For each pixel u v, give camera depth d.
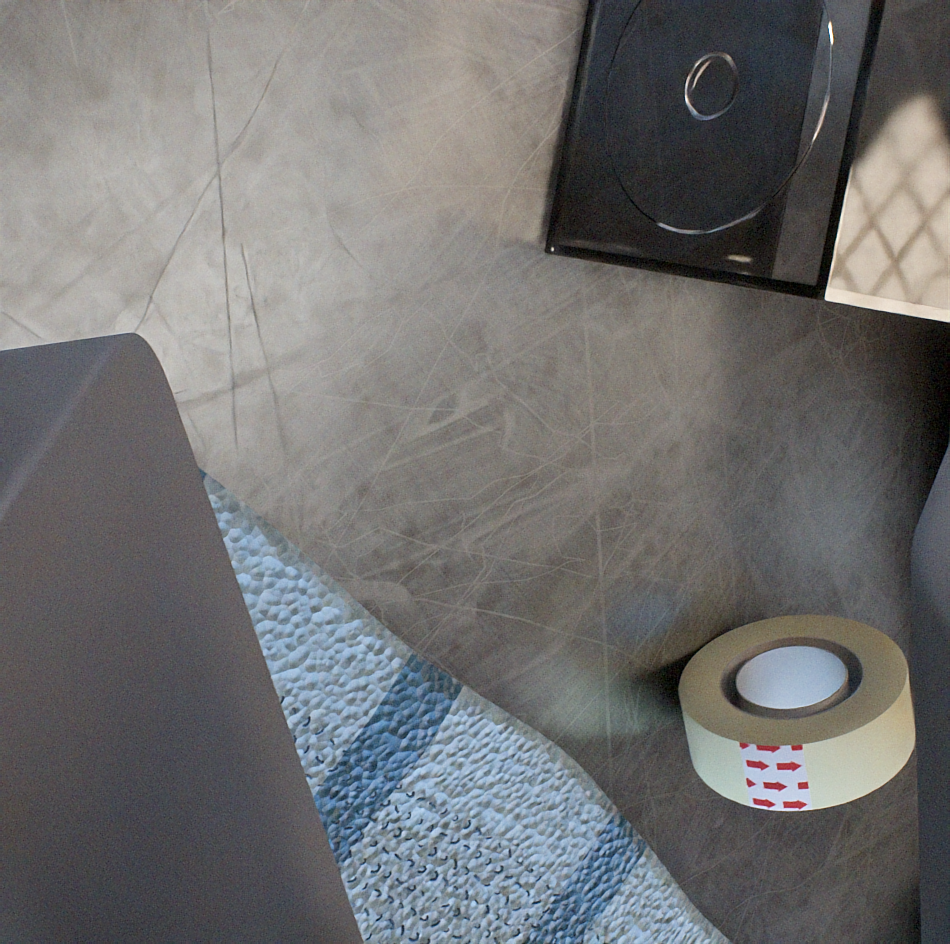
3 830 0.051
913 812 0.509
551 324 0.370
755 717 0.396
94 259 0.296
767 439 0.427
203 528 0.076
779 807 0.393
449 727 0.366
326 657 0.342
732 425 0.417
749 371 0.417
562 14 0.354
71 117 0.288
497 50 0.345
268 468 0.329
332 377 0.335
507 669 0.384
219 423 0.320
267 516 0.332
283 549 0.329
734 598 0.432
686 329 0.399
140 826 0.063
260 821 0.079
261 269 0.319
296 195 0.320
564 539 0.387
